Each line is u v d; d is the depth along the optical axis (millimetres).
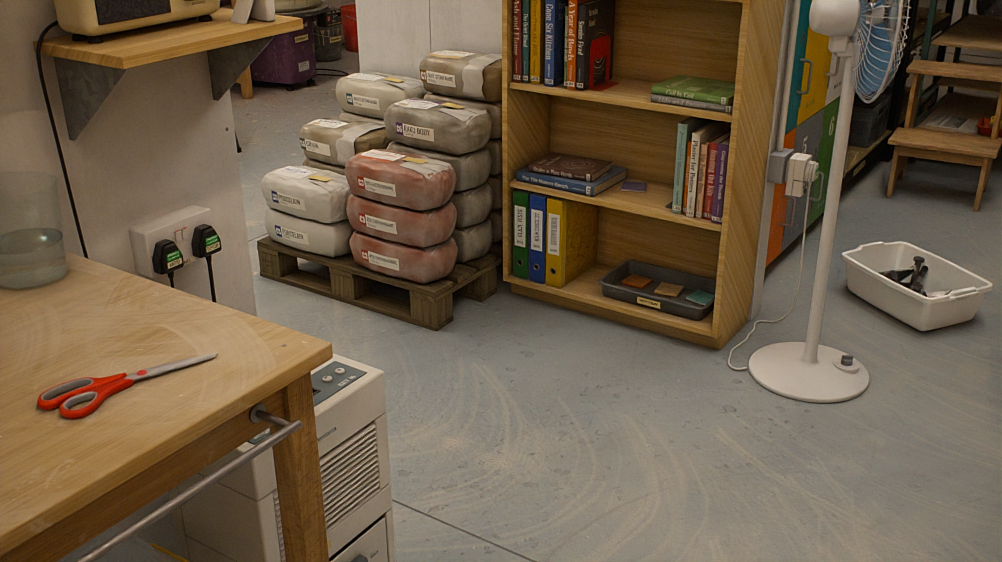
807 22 3077
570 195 3004
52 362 1259
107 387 1181
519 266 3212
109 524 1108
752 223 2911
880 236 3740
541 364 2873
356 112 3471
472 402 2687
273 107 5487
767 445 2494
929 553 2124
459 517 2243
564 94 2890
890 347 2953
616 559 2112
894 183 4131
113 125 1651
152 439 1101
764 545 2150
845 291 3306
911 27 4314
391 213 2997
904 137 4037
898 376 2799
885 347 2953
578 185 2988
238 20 1625
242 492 1646
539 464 2426
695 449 2480
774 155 2875
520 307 3210
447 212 3000
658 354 2922
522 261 3198
